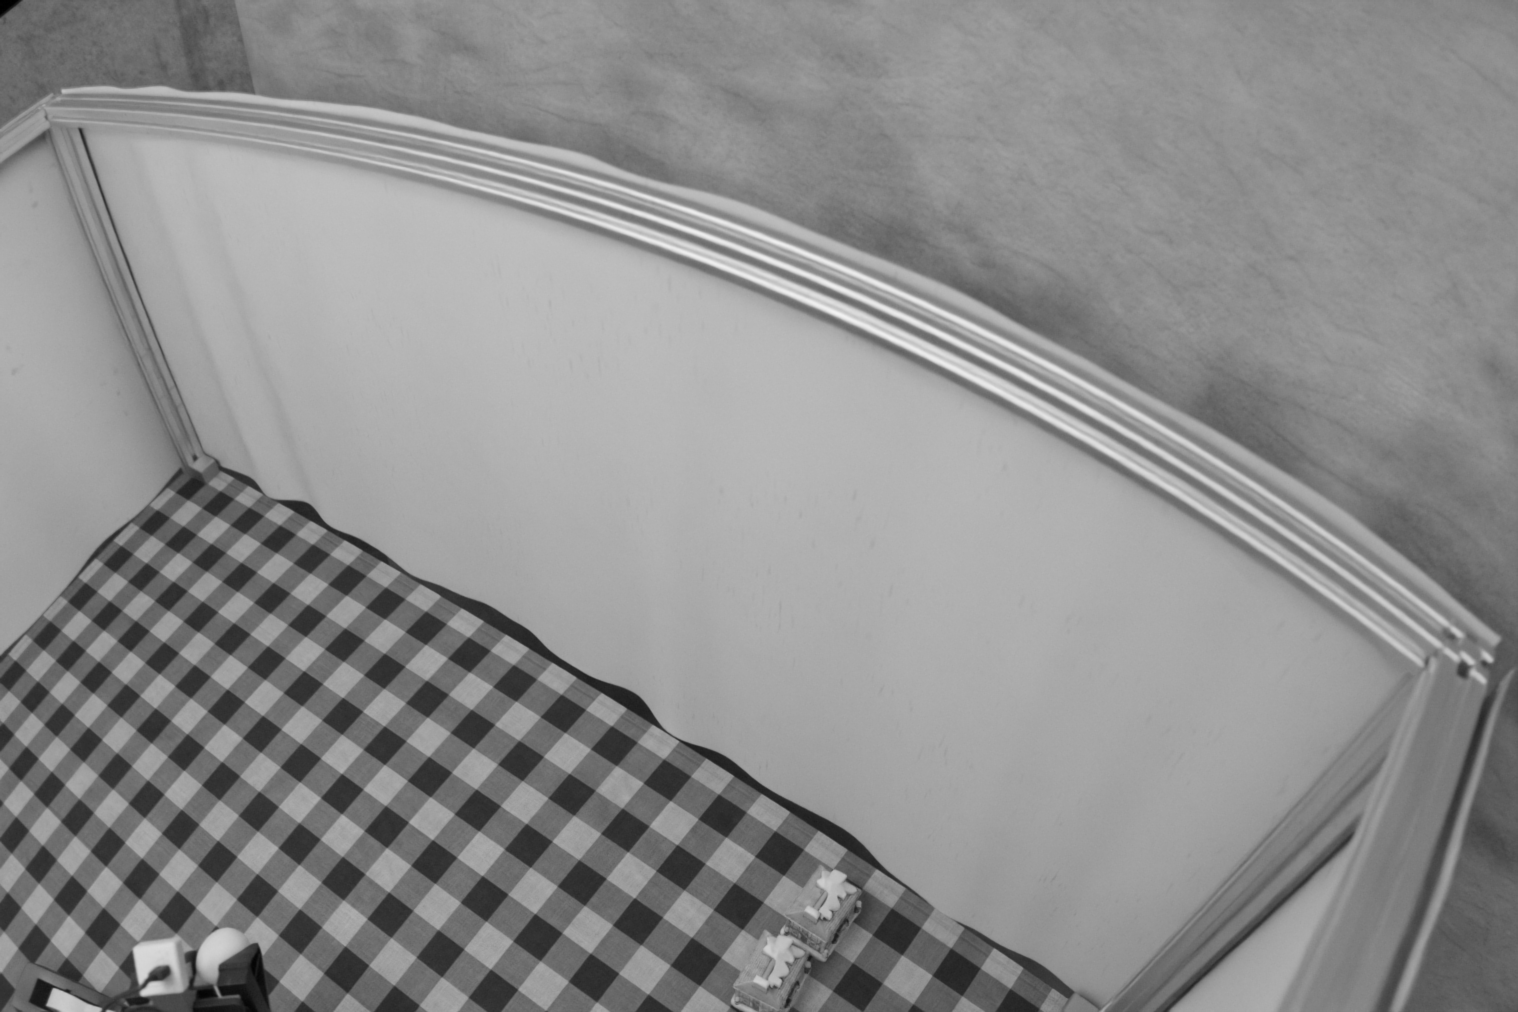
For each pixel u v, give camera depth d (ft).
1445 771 1.489
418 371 2.899
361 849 3.684
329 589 4.010
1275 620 1.953
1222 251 1.991
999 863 3.301
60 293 2.924
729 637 3.221
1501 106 1.216
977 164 2.162
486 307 2.448
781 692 3.281
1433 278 1.686
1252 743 2.264
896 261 2.590
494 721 3.860
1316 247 1.822
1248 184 1.790
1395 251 1.696
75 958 3.497
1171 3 1.475
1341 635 1.861
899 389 2.031
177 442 3.947
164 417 3.795
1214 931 2.713
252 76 2.967
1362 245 1.739
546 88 2.562
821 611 2.836
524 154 1.847
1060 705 2.553
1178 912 2.940
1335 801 2.069
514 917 3.644
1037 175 2.099
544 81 2.537
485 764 3.806
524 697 3.896
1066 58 1.750
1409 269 1.710
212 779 3.735
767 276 1.801
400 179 2.148
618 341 2.333
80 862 3.607
